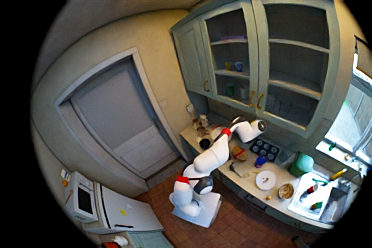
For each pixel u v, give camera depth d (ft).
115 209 1.247
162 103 3.599
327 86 0.643
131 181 3.468
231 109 4.055
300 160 1.672
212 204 2.194
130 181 3.390
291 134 2.309
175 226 2.519
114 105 3.093
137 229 1.132
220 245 1.430
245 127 1.843
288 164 2.165
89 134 2.288
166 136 5.311
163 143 5.360
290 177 1.800
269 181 1.980
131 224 1.175
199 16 1.649
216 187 4.415
